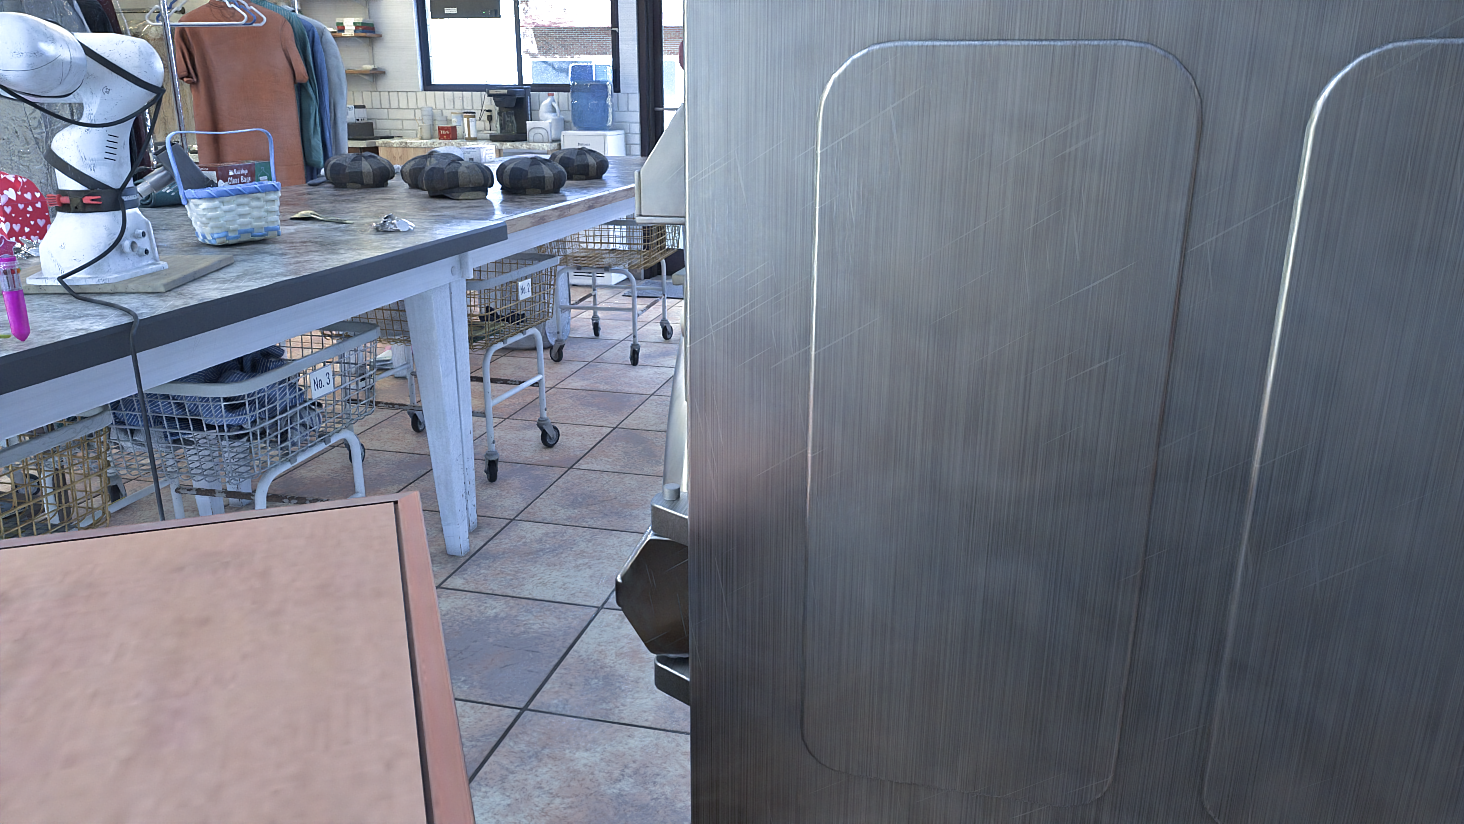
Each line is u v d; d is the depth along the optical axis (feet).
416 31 22.138
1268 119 1.599
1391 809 1.860
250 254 6.699
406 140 21.481
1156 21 1.596
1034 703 1.963
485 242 8.105
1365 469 1.702
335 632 2.084
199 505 9.660
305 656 1.996
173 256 6.287
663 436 12.367
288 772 1.658
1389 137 1.557
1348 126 1.565
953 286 1.772
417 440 12.175
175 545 2.475
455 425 8.854
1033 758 1.997
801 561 2.006
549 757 6.422
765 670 2.096
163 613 2.155
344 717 1.803
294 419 7.442
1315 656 1.812
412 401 12.226
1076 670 1.924
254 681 1.911
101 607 2.179
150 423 7.158
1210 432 1.756
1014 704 1.974
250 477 6.815
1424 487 1.689
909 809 2.111
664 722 6.783
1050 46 1.629
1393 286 1.614
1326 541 1.750
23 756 1.694
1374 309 1.630
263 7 11.776
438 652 2.013
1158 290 1.697
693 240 1.870
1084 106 1.642
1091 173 1.669
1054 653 1.924
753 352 1.905
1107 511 1.823
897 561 1.944
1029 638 1.927
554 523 9.888
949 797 2.081
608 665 7.450
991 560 1.900
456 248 7.664
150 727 1.772
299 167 12.212
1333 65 1.558
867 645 2.010
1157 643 1.886
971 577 1.919
